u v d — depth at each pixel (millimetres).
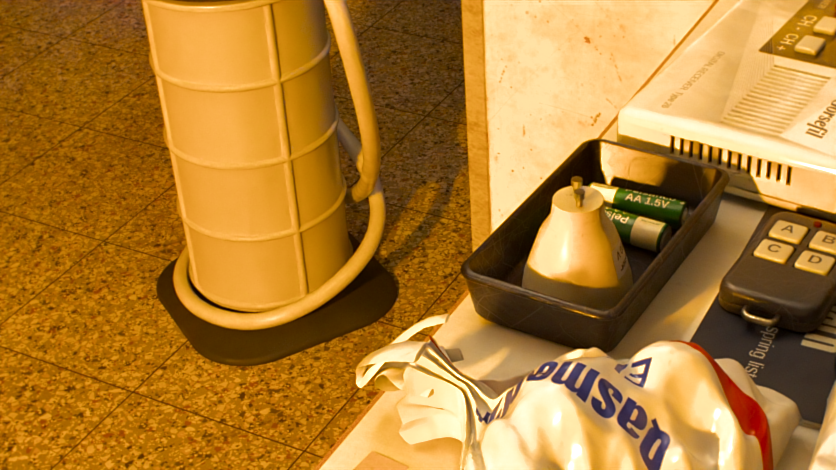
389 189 2486
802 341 594
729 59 732
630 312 595
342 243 2161
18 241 2414
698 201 675
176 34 1876
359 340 2141
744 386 520
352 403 2023
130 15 3136
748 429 516
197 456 1949
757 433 514
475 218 1155
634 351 601
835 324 602
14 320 2229
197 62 1888
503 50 1050
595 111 1040
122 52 2987
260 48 1879
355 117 2702
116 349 2155
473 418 530
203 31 1857
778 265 616
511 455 477
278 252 2070
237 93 1909
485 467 491
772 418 530
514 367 596
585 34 1008
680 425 497
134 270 2324
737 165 674
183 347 2150
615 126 756
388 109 2721
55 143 2684
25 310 2250
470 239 2345
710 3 947
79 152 2651
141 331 2188
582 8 997
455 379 539
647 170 682
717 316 611
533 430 478
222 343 2121
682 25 966
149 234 2410
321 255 2116
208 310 2127
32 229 2443
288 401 2034
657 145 693
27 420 2030
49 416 2035
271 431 1984
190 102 1934
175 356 2133
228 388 2065
